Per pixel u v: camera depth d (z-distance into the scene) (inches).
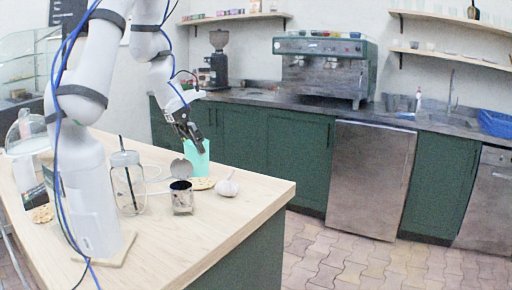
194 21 109.71
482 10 63.74
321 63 83.89
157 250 19.86
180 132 32.33
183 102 27.18
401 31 80.94
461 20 61.82
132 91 105.42
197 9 119.01
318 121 78.56
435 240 71.30
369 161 71.48
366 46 70.02
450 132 59.84
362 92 73.11
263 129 88.17
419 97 79.54
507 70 57.84
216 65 103.57
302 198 87.46
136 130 110.76
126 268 17.40
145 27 23.41
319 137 79.96
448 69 76.39
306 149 82.95
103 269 16.82
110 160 22.50
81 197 15.94
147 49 24.47
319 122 78.49
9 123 41.18
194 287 19.88
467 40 70.04
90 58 14.42
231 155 97.61
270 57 107.83
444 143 62.16
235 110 91.64
